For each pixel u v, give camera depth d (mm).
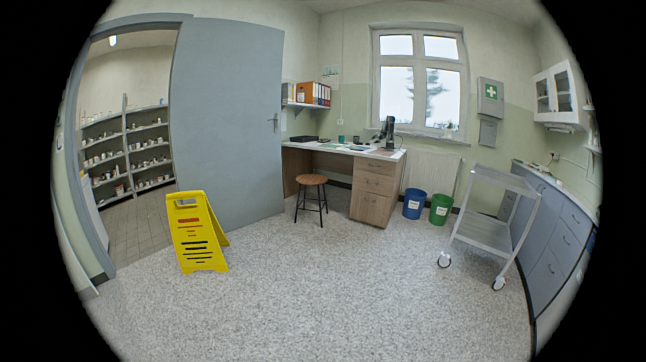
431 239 1470
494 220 1096
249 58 1236
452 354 384
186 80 910
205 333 521
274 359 495
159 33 1212
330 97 2474
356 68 2136
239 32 1060
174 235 873
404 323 703
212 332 547
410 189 1978
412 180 2047
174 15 561
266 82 1442
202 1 699
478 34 1049
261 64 1341
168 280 767
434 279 995
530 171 849
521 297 449
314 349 585
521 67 819
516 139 1200
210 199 1321
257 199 1697
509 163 1331
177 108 931
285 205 2150
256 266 1155
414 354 481
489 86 1174
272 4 1355
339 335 675
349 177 2661
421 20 1416
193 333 482
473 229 1056
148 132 2081
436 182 1874
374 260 1274
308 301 906
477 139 1548
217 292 843
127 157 1559
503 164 1390
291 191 2413
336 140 2429
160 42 1496
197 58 903
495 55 1029
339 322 761
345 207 2153
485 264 977
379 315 789
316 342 629
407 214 1860
